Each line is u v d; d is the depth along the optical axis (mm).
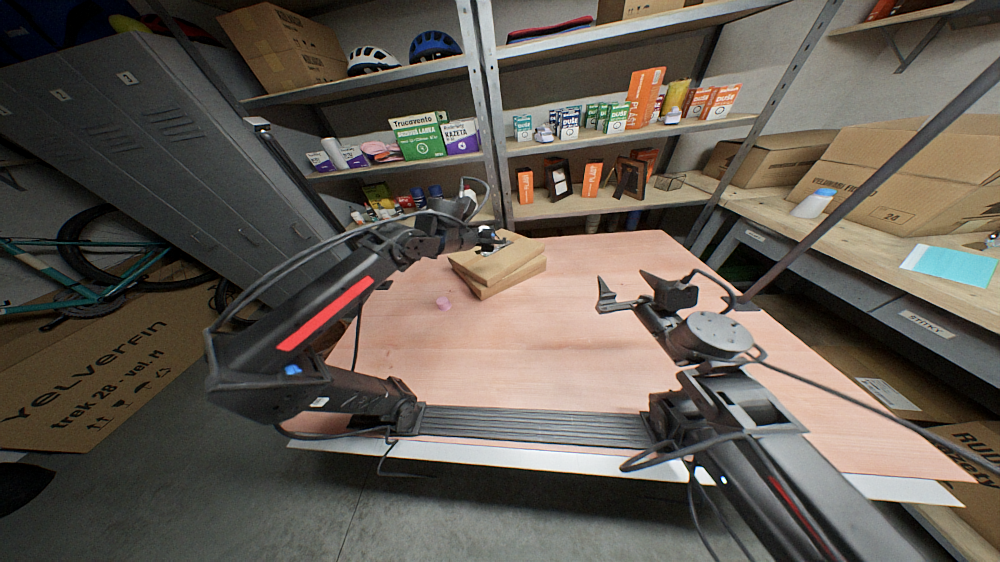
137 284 1305
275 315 247
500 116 782
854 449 385
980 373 466
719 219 1037
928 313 518
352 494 913
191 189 968
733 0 573
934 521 585
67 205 1329
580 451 433
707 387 274
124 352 1336
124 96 727
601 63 974
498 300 797
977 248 551
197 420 1259
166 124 780
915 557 171
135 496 1009
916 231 596
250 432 1166
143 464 1113
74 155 887
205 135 795
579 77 1012
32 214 1229
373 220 1260
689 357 299
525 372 573
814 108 1041
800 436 230
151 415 1323
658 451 401
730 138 1148
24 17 698
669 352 331
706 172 1160
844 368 788
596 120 940
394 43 968
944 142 533
